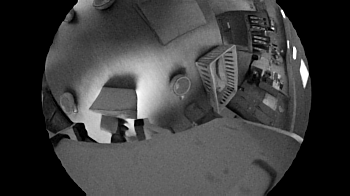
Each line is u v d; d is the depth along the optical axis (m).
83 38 0.086
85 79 0.139
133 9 0.125
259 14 0.380
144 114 0.288
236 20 0.891
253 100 1.703
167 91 0.294
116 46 0.158
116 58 0.172
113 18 0.112
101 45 0.133
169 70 0.263
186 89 0.272
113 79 0.190
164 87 0.281
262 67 2.138
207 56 0.275
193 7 0.182
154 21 0.166
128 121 0.267
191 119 0.440
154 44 0.206
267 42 0.477
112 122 0.197
